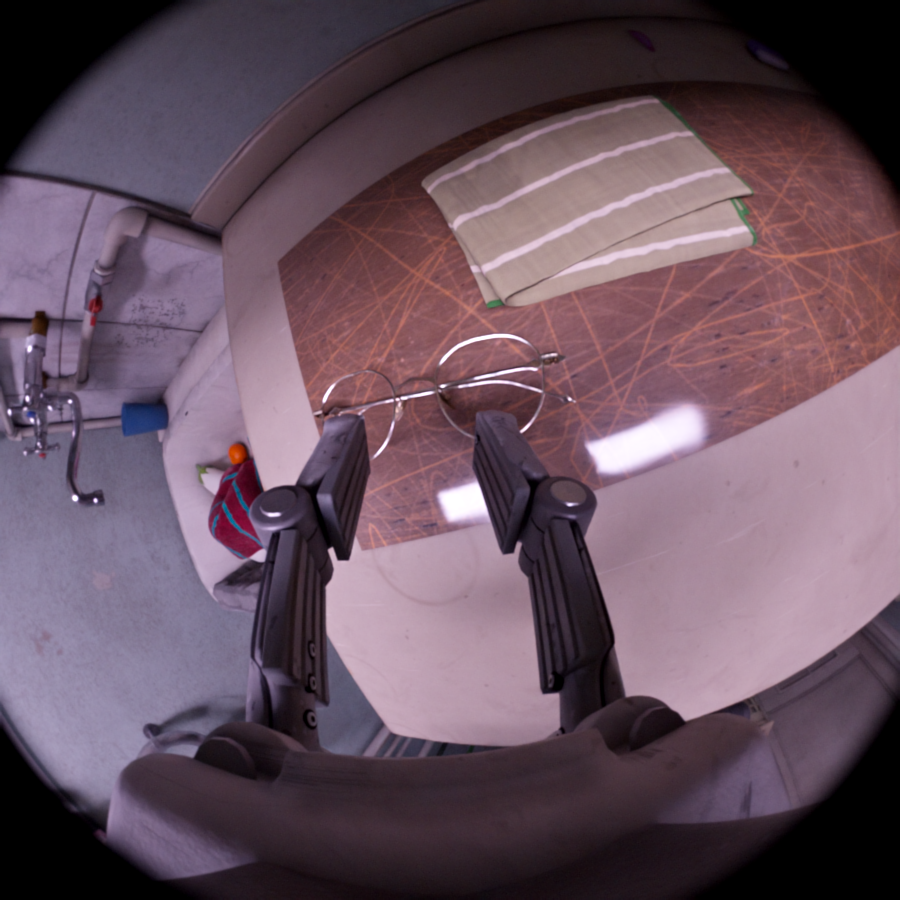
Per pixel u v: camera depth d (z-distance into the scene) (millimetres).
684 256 97
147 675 295
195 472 545
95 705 156
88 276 145
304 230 180
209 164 146
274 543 51
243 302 212
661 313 110
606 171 98
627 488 128
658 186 89
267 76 90
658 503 122
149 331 297
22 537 159
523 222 119
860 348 54
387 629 191
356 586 196
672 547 120
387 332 162
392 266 156
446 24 78
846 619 59
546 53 89
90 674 185
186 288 276
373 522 180
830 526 75
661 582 123
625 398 122
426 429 160
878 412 51
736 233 80
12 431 158
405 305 156
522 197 117
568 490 65
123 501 403
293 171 181
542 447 139
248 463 499
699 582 115
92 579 282
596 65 80
